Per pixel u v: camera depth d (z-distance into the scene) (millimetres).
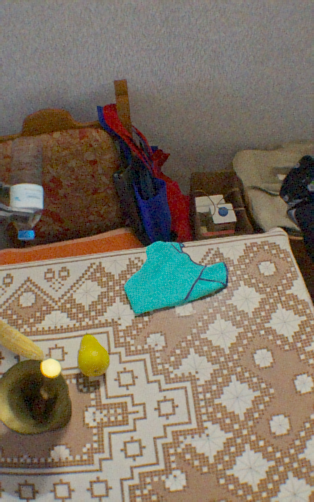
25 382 643
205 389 732
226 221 1130
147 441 675
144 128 1217
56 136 997
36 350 754
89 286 879
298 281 865
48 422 581
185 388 736
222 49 1011
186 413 705
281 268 889
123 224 1276
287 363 756
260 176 1267
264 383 733
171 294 840
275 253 919
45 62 970
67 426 693
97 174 1083
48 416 597
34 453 659
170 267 874
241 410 704
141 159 1094
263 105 1193
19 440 674
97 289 874
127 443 674
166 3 878
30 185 606
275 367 752
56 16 863
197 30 954
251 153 1310
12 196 605
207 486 620
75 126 1041
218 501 603
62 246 1186
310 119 1259
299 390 721
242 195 1238
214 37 977
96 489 620
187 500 607
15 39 893
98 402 722
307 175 1186
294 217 1124
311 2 892
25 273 900
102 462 651
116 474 638
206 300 850
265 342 785
